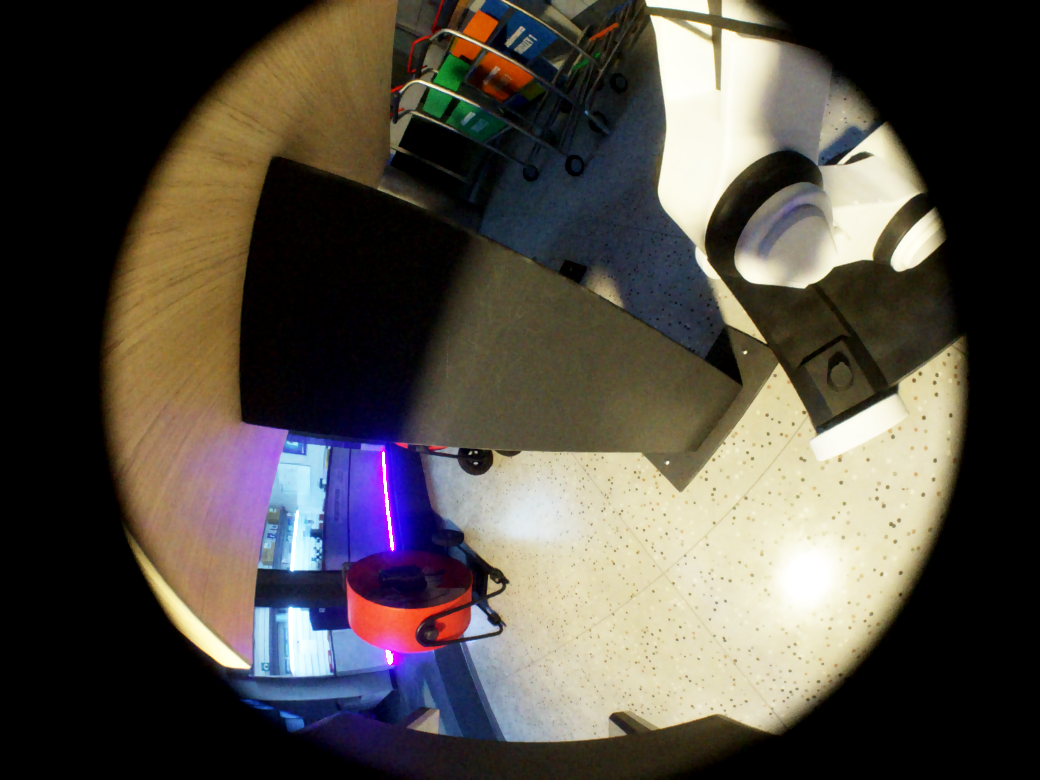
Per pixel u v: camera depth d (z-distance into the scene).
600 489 0.960
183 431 0.094
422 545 1.925
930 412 0.283
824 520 0.428
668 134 0.224
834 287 0.383
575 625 0.890
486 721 1.131
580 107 1.201
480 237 0.208
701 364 0.465
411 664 2.294
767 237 0.188
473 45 0.899
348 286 0.183
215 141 0.061
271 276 0.153
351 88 0.183
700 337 0.770
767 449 0.572
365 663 2.593
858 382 0.316
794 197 0.158
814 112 0.123
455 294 0.223
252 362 0.171
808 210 0.161
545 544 1.117
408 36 1.993
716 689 0.458
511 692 1.048
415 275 0.201
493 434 0.327
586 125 1.450
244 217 0.116
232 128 0.067
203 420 0.117
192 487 0.102
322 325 0.187
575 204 1.394
